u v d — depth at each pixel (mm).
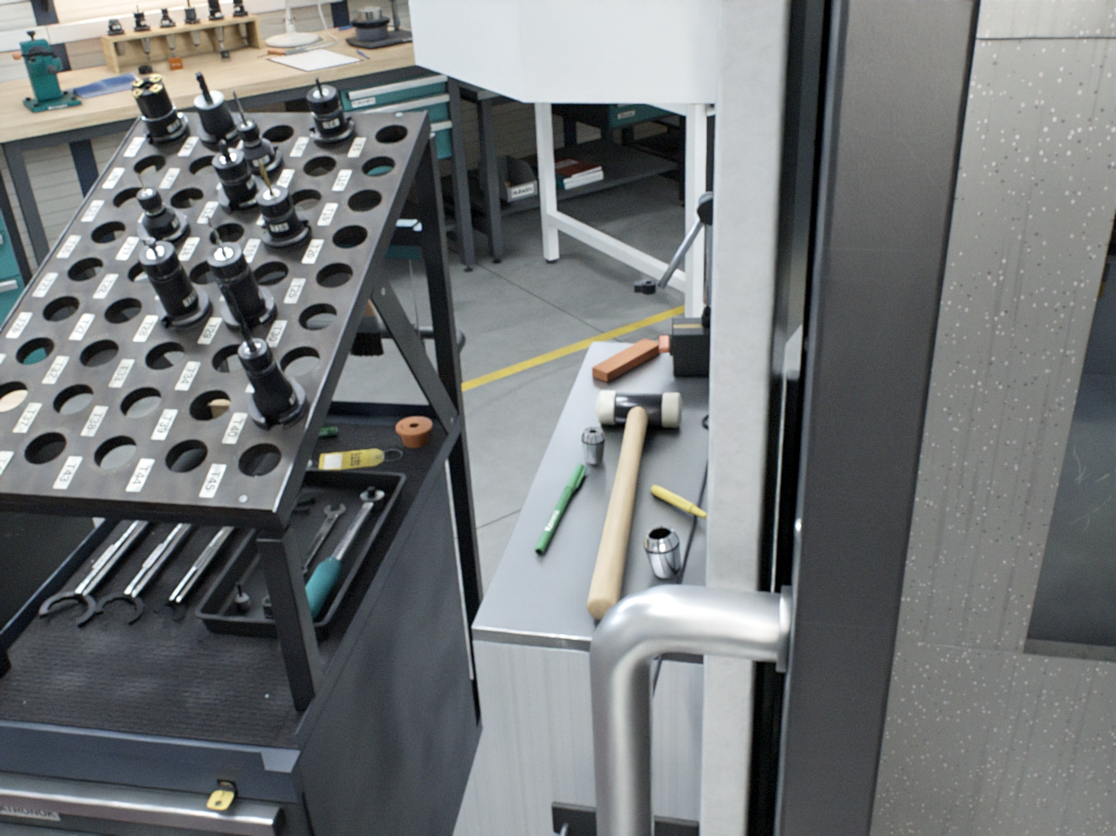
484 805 1051
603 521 1066
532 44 686
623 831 588
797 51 712
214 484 1155
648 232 4829
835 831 464
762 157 483
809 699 431
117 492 1162
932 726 967
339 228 1411
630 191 5327
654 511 1077
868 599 402
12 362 1310
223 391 1244
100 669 1342
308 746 1235
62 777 1266
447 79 4132
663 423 1201
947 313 779
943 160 320
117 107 3473
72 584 1495
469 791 1045
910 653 933
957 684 939
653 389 1294
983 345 785
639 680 538
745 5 454
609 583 942
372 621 1428
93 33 4023
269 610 1394
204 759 1203
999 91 700
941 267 336
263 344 1145
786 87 469
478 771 1029
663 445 1183
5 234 3429
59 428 1232
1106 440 1188
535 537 1049
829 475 379
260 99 3768
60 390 1271
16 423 1244
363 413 1867
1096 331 1351
